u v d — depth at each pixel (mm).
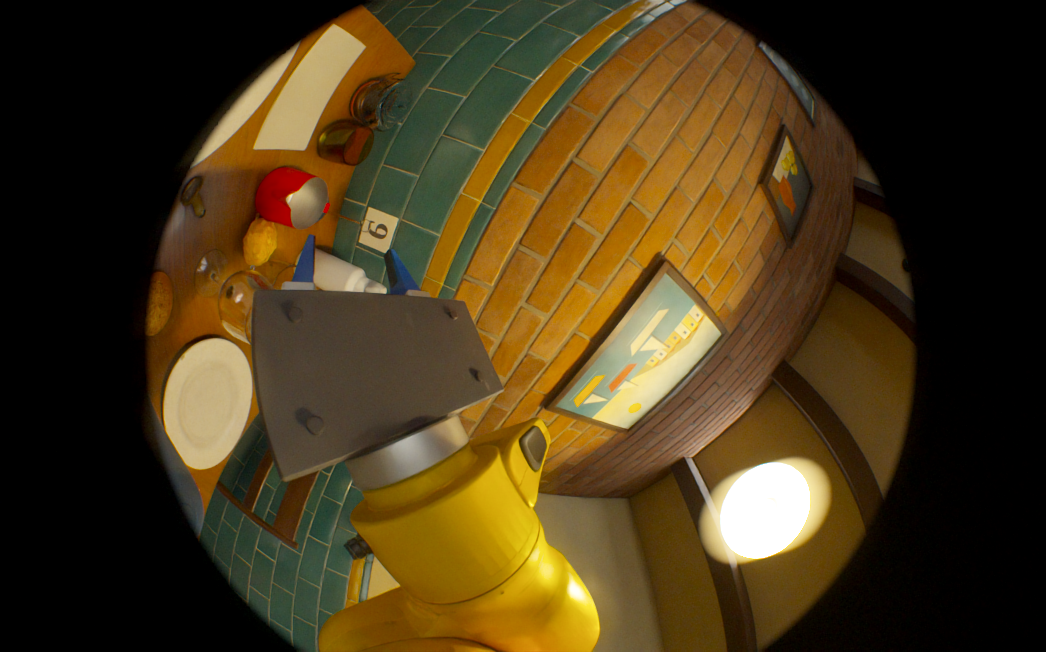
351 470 66
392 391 78
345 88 101
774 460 618
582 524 1052
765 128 185
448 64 184
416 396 86
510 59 193
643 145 313
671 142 299
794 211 314
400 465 68
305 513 411
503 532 68
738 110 186
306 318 56
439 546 53
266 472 298
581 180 364
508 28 127
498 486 81
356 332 74
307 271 74
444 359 109
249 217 109
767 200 328
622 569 842
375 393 71
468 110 266
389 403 74
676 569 722
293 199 180
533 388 654
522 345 572
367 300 83
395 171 319
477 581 52
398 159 306
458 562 53
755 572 317
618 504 1290
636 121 280
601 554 907
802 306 533
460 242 425
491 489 77
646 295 487
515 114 282
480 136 304
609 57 180
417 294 133
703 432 929
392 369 82
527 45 167
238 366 166
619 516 1200
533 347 577
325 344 60
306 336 54
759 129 199
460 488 68
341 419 56
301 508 325
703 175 333
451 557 53
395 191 344
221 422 115
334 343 64
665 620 476
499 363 599
